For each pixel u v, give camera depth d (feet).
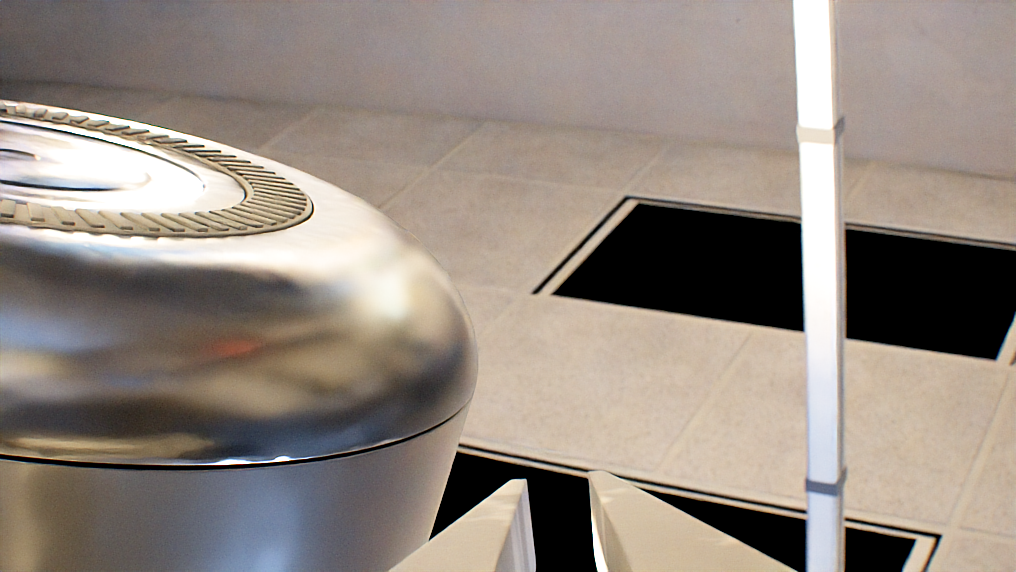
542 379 11.818
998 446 10.354
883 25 13.941
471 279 13.348
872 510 9.936
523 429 11.252
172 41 17.999
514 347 12.276
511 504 0.507
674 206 14.244
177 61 18.100
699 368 11.702
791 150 14.961
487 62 16.131
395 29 16.476
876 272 12.754
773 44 14.550
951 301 12.203
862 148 14.595
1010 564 9.259
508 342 12.354
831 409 6.947
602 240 13.803
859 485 10.186
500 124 16.313
